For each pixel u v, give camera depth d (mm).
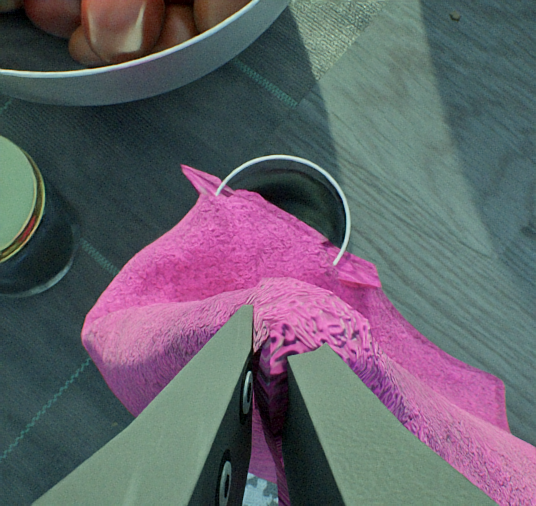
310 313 113
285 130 519
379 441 88
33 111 530
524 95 521
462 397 367
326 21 540
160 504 77
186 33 464
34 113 530
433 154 513
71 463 476
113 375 266
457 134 516
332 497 83
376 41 533
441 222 502
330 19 540
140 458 84
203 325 153
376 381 124
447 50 530
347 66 529
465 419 185
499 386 382
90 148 523
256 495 466
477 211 503
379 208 505
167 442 87
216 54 432
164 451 86
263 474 320
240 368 104
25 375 489
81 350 492
